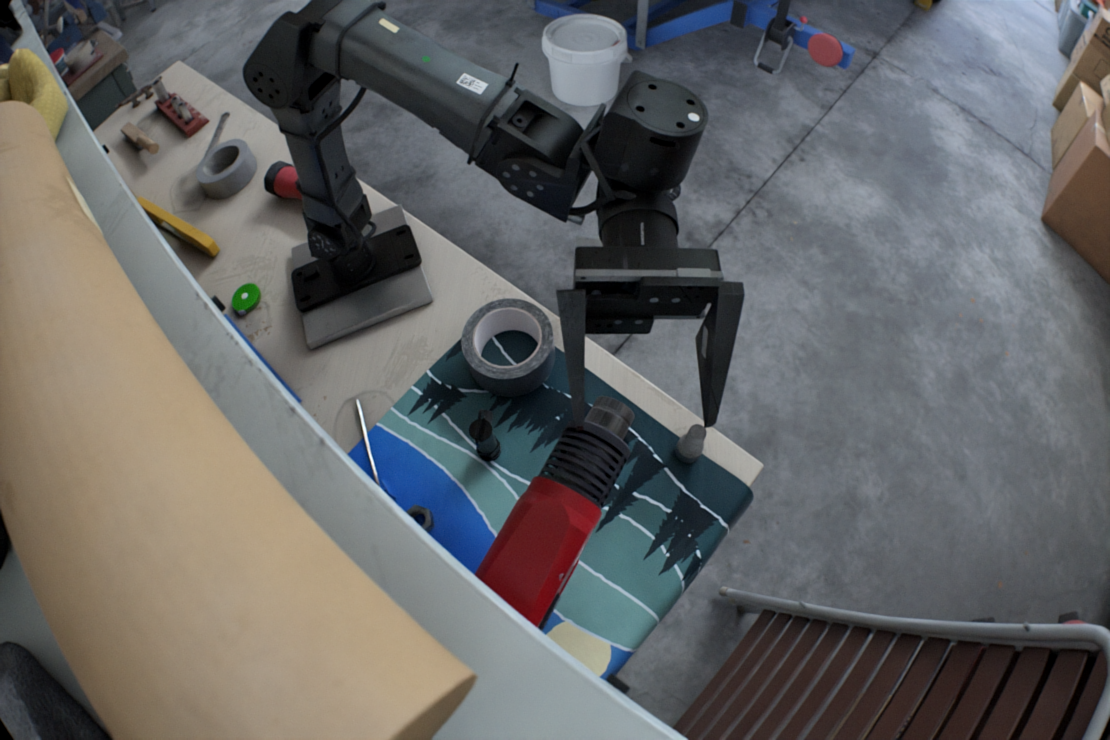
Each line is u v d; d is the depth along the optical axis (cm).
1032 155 206.9
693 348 161.3
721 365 40.1
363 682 11.5
